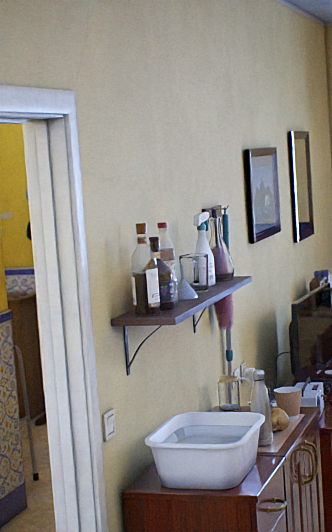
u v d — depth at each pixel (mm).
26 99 2769
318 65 7011
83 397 3115
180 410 3969
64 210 3059
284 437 3807
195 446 3240
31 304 8122
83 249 3099
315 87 6880
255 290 5150
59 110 2965
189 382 4087
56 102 2949
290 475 3727
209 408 4335
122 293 3429
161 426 3487
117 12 3466
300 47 6436
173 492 3280
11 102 2684
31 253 8164
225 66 4745
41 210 3081
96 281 3222
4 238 8217
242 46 5056
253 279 5119
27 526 5697
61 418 3133
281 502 3429
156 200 3781
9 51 2714
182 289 3660
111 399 3309
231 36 4863
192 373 4128
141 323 3289
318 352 5398
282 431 3889
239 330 4835
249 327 5014
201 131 4350
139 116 3638
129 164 3529
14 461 5877
